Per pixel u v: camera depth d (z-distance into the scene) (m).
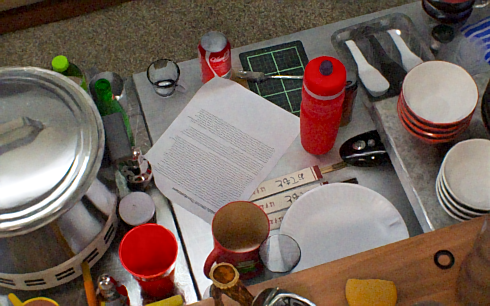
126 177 1.546
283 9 2.817
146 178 1.546
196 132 1.646
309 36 1.760
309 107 1.478
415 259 1.241
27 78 1.384
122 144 1.387
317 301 1.211
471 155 1.364
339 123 1.547
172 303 1.315
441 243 1.254
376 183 1.587
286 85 1.695
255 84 1.697
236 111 1.669
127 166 1.543
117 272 1.504
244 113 1.666
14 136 1.316
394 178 1.591
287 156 1.618
